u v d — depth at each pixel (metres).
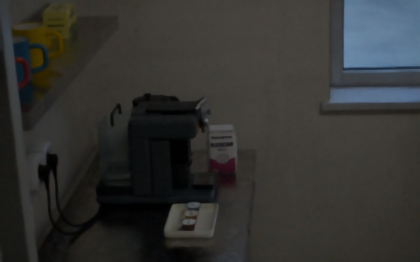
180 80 3.041
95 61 3.043
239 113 3.063
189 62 3.018
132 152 2.564
